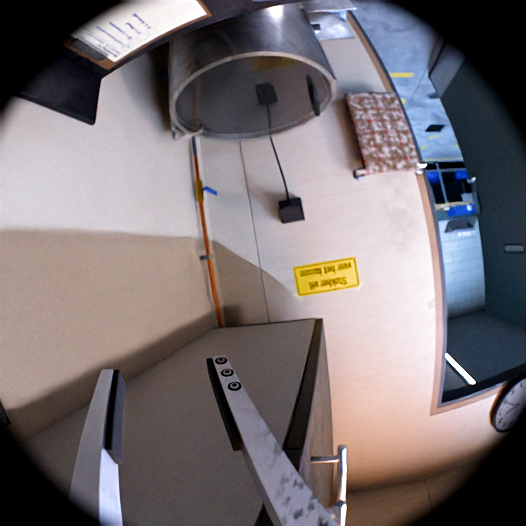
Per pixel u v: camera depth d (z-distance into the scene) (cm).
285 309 91.4
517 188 93.8
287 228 89.4
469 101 111.3
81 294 38.5
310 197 86.8
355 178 82.4
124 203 52.4
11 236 25.5
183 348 63.9
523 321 101.2
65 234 36.3
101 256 44.5
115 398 6.0
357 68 77.5
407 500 69.5
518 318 107.3
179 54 45.0
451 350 323.9
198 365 50.4
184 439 25.0
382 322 83.3
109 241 47.1
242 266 94.2
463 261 454.4
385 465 84.2
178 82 45.7
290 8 42.1
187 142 85.1
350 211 83.8
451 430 76.1
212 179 94.9
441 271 77.0
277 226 90.2
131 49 34.1
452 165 421.4
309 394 33.2
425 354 79.5
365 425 86.2
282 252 90.4
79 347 35.8
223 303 96.9
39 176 30.4
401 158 71.9
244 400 6.2
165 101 71.3
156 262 62.0
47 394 26.8
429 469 78.4
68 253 36.7
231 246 94.7
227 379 7.0
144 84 59.5
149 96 62.3
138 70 55.9
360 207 82.8
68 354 33.2
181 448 23.2
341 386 88.0
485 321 375.3
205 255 84.6
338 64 79.2
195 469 19.6
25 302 27.1
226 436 25.4
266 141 89.0
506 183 104.2
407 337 81.1
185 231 78.1
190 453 22.3
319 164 85.1
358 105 72.9
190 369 48.5
